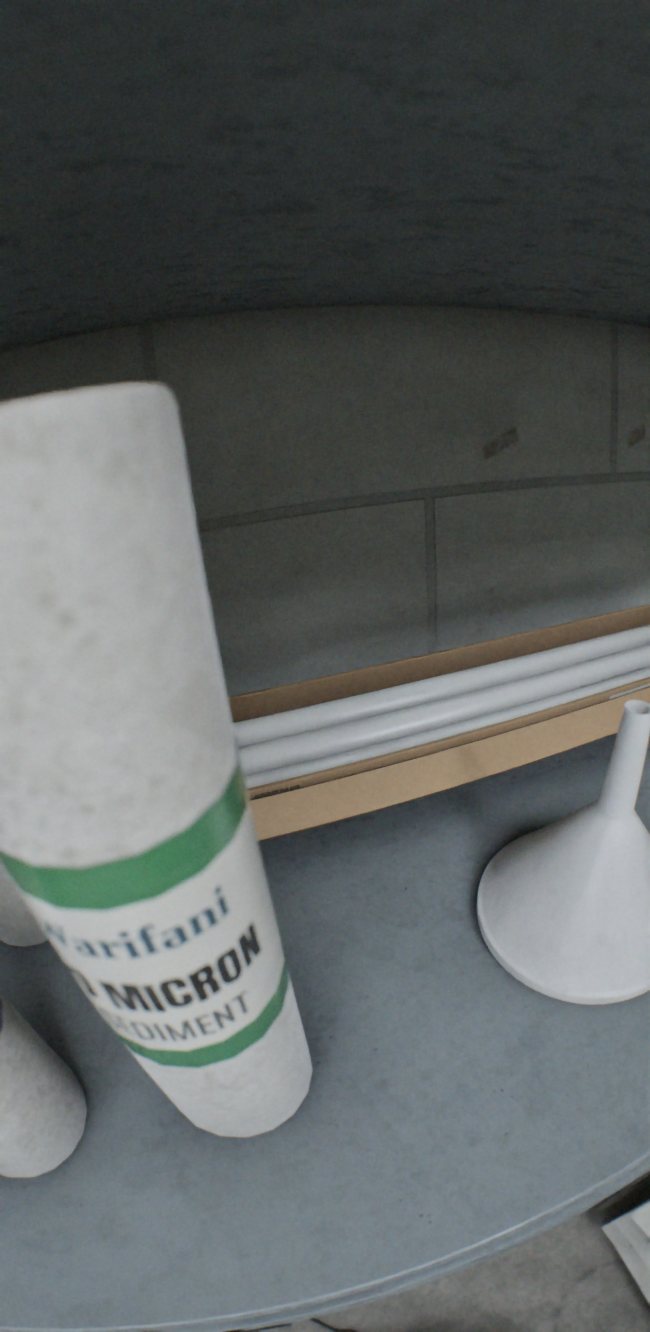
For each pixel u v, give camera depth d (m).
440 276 0.260
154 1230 0.132
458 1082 0.183
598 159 0.099
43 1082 0.153
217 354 0.347
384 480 0.419
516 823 0.318
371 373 0.381
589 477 0.468
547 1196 0.133
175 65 0.060
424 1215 0.135
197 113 0.079
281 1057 0.156
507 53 0.059
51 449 0.067
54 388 0.325
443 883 0.284
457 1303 0.642
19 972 0.241
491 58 0.061
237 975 0.124
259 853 0.137
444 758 0.330
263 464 0.389
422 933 0.256
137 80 0.062
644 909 0.207
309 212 0.151
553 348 0.407
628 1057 0.177
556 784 0.344
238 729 0.391
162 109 0.075
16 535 0.068
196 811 0.104
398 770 0.324
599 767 0.352
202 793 0.104
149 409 0.079
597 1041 0.187
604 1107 0.160
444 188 0.132
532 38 0.053
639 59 0.052
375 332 0.368
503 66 0.063
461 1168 0.150
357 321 0.361
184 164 0.103
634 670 0.428
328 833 0.329
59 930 0.105
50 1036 0.209
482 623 0.500
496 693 0.401
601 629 0.486
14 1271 0.108
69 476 0.070
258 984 0.134
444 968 0.236
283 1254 0.126
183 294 0.253
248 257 0.200
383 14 0.050
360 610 0.460
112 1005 0.118
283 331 0.352
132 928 0.102
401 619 0.474
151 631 0.087
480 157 0.107
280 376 0.365
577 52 0.055
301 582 0.436
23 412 0.063
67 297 0.209
